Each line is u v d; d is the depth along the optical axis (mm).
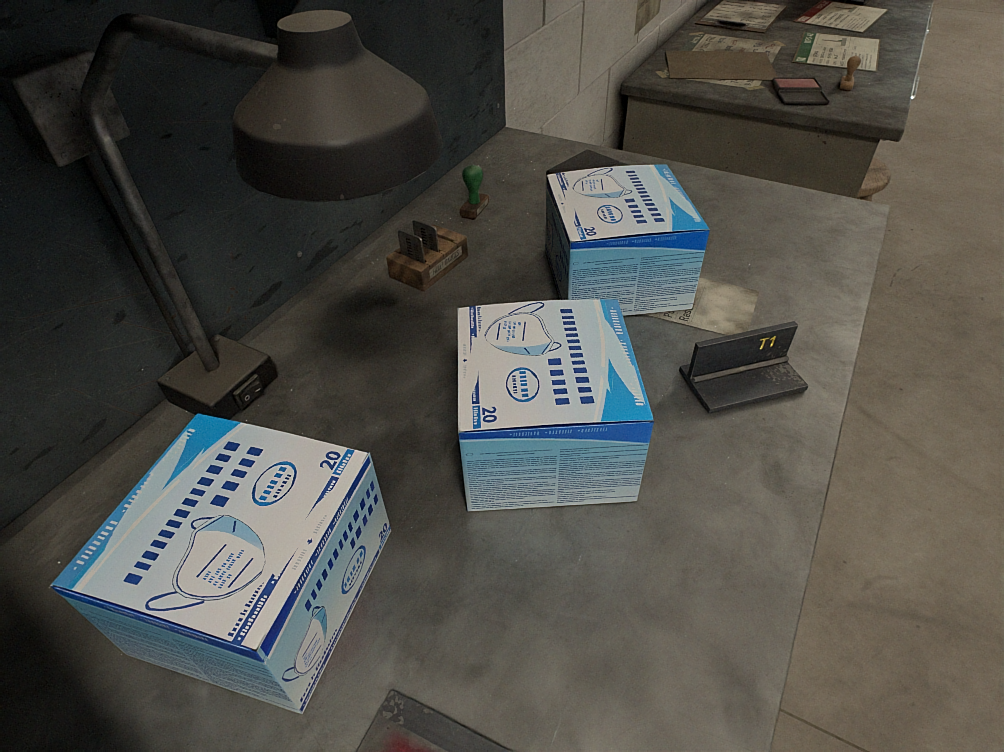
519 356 579
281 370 747
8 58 484
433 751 449
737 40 1954
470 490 577
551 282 858
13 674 504
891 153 3033
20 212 526
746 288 836
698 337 771
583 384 552
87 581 430
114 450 666
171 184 638
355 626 526
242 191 718
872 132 1519
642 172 822
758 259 885
